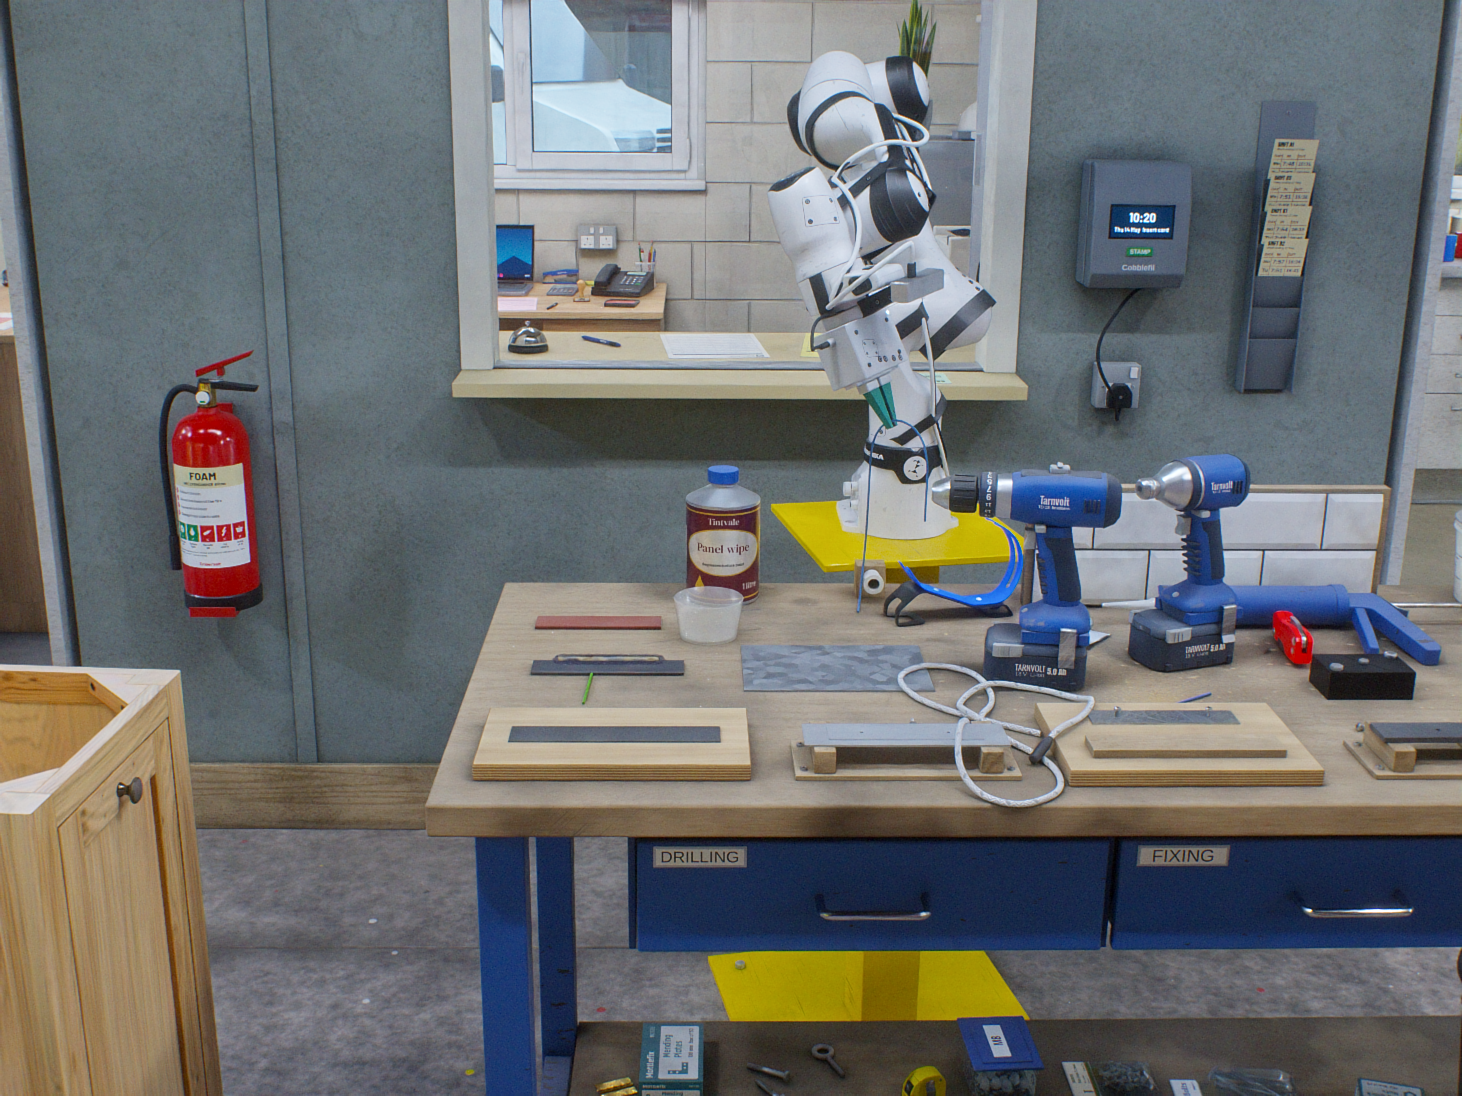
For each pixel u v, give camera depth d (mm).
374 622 3371
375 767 3446
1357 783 1646
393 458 3270
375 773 3450
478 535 3320
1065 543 1849
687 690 1872
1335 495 2125
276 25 3023
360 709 3426
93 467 3262
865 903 1686
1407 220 3172
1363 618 2044
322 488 3285
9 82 3069
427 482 3286
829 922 1692
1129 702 1849
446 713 3433
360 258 3152
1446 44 3103
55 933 1674
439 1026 2785
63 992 1695
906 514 2477
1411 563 5404
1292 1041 2383
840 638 2043
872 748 1705
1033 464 3301
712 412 3256
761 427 3267
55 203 3109
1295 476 3320
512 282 6169
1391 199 3160
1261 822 1604
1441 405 5971
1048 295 3201
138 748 1874
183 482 3113
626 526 3321
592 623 2073
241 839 3438
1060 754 1673
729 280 6365
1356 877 1690
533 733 1700
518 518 3312
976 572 3366
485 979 1694
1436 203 3154
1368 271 3200
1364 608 2072
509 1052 1721
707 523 2122
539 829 1590
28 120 3063
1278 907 1698
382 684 3411
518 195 6253
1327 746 1734
